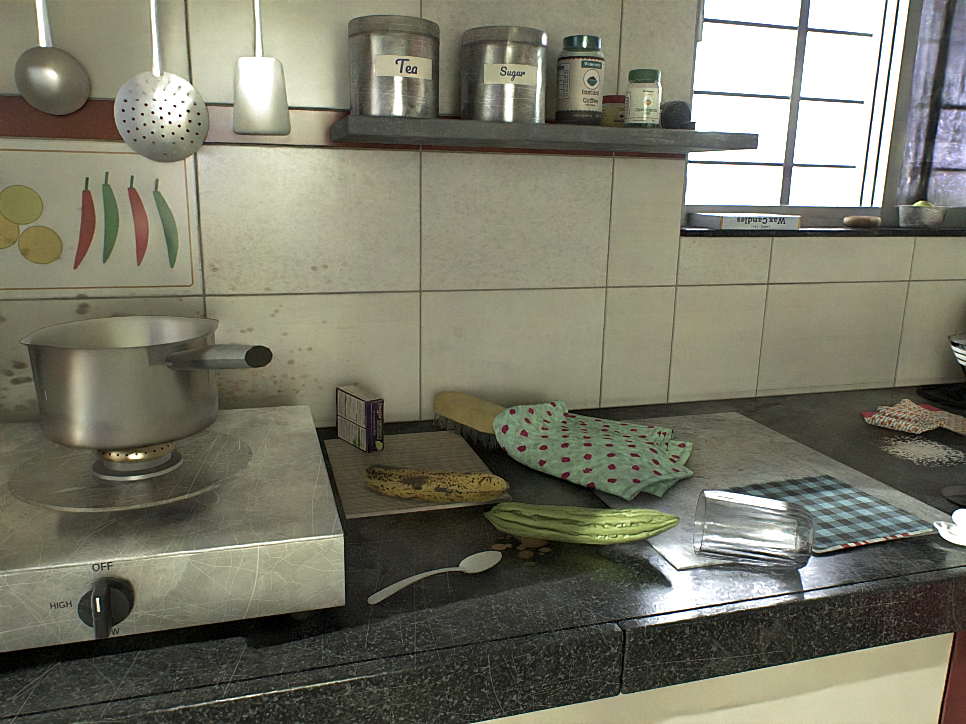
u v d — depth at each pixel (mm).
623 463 928
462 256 1131
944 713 800
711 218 1254
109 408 652
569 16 1099
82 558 561
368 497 876
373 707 578
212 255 1031
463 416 1064
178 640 606
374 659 590
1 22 906
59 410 658
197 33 967
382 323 1119
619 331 1234
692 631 652
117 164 973
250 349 534
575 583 706
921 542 802
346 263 1085
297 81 1013
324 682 562
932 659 776
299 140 1030
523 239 1153
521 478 953
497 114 945
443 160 1092
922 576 732
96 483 696
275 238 1050
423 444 1055
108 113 958
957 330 1440
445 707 597
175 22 957
